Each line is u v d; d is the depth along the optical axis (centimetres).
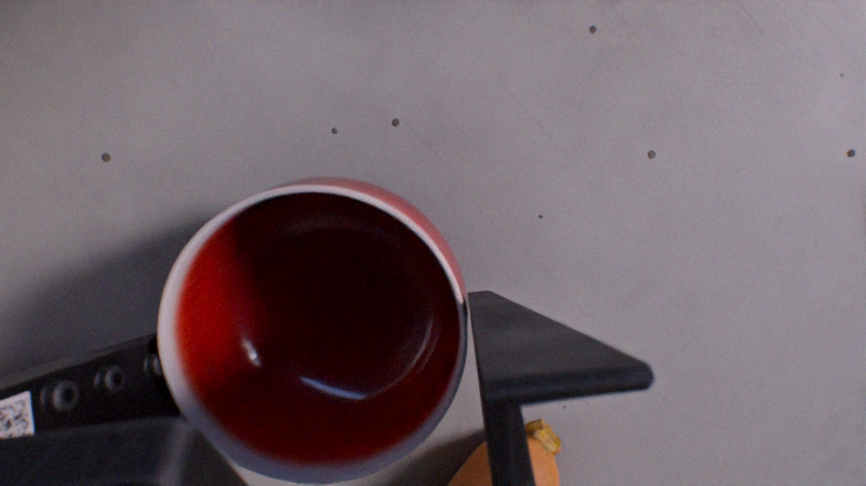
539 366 6.4
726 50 18.4
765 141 18.8
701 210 19.1
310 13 17.9
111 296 19.2
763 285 19.6
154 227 18.8
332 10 17.9
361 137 18.5
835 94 18.6
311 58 18.1
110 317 19.3
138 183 18.6
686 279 19.5
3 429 9.5
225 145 18.5
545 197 18.9
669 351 19.8
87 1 17.8
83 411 11.4
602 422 20.2
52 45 17.9
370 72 18.2
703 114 18.6
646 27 18.2
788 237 19.3
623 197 19.0
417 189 18.8
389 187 18.8
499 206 19.0
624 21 18.2
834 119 18.8
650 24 18.2
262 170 18.6
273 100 18.3
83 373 11.5
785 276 19.5
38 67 18.0
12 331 19.3
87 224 18.8
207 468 6.0
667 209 19.1
